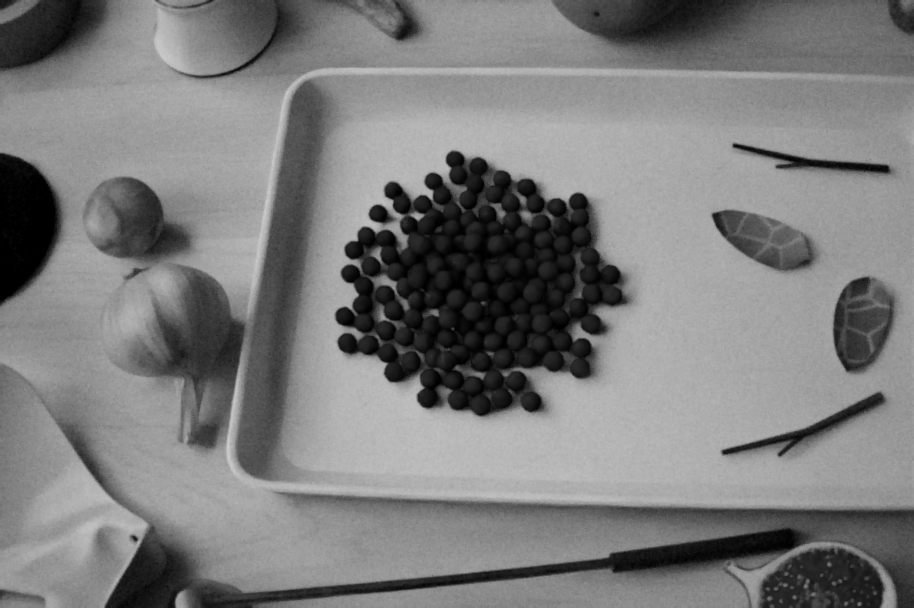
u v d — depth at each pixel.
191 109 0.591
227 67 0.595
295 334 0.526
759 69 0.576
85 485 0.498
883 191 0.536
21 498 0.500
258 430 0.500
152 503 0.499
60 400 0.524
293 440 0.504
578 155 0.556
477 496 0.465
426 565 0.479
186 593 0.443
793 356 0.503
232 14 0.580
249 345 0.502
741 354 0.505
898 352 0.500
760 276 0.521
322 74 0.564
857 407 0.486
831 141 0.550
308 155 0.565
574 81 0.555
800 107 0.553
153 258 0.554
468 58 0.592
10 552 0.491
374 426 0.504
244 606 0.467
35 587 0.474
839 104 0.550
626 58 0.584
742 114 0.557
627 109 0.562
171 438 0.512
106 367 0.530
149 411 0.519
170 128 0.587
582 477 0.487
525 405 0.496
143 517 0.497
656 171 0.549
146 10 0.624
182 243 0.556
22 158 0.587
